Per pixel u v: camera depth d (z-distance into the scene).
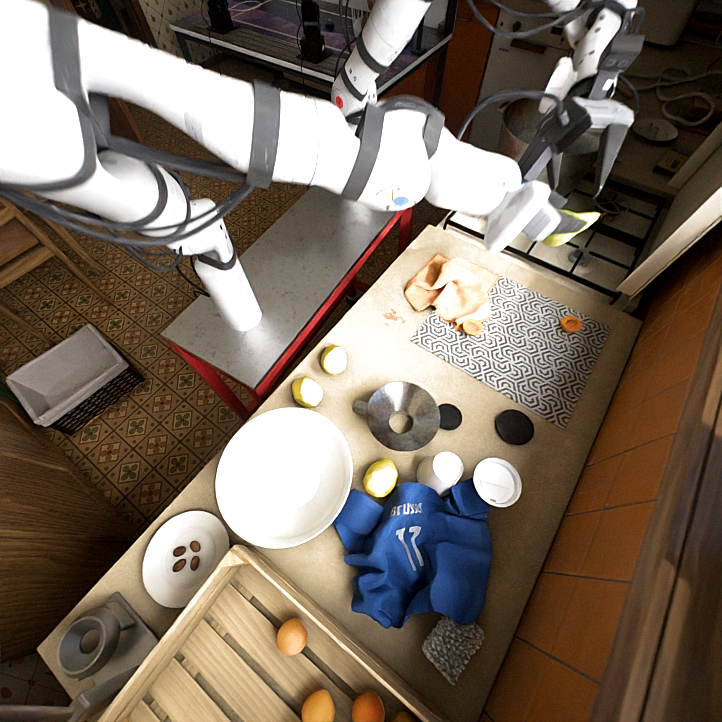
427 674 0.515
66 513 1.084
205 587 0.484
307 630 0.534
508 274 0.894
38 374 1.600
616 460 0.569
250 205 2.390
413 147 0.337
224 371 0.831
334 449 0.643
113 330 1.895
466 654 0.498
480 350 0.782
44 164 0.240
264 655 0.520
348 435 0.693
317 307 0.920
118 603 0.551
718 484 0.373
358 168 0.325
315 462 0.662
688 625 0.315
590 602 0.427
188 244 0.633
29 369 1.556
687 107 1.255
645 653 0.306
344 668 0.512
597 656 0.368
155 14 2.870
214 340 0.874
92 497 1.324
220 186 2.495
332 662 0.516
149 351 1.827
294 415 0.643
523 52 1.985
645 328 0.794
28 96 0.224
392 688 0.430
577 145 1.065
